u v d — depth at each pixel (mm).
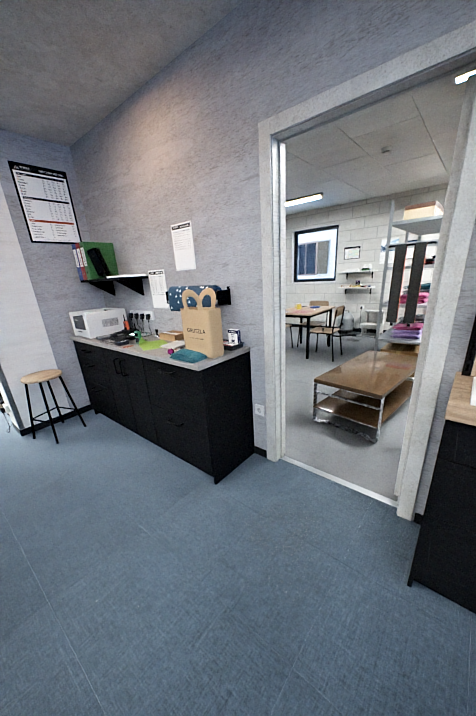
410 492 1528
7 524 1731
